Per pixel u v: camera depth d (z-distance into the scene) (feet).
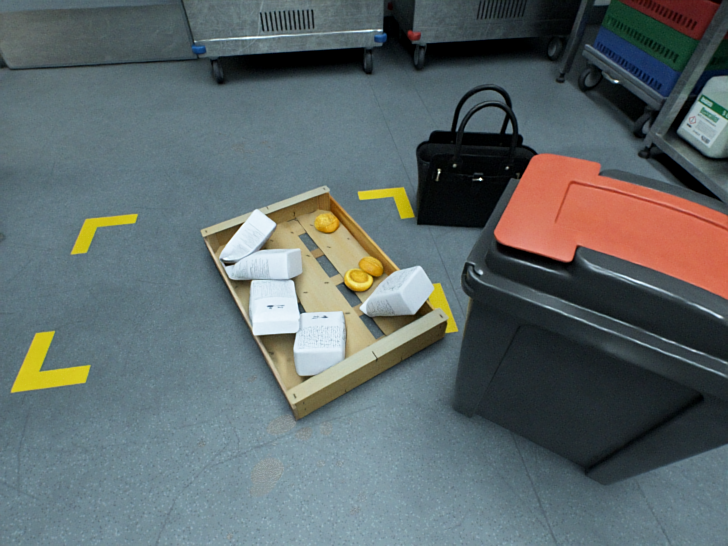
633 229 1.679
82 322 3.382
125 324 3.367
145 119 5.657
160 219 4.246
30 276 3.724
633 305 1.524
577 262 1.556
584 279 1.557
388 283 3.146
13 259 3.869
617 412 2.044
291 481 2.567
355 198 4.465
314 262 3.800
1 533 2.380
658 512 2.442
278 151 5.098
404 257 3.867
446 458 2.656
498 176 3.678
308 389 2.693
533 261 1.657
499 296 1.740
